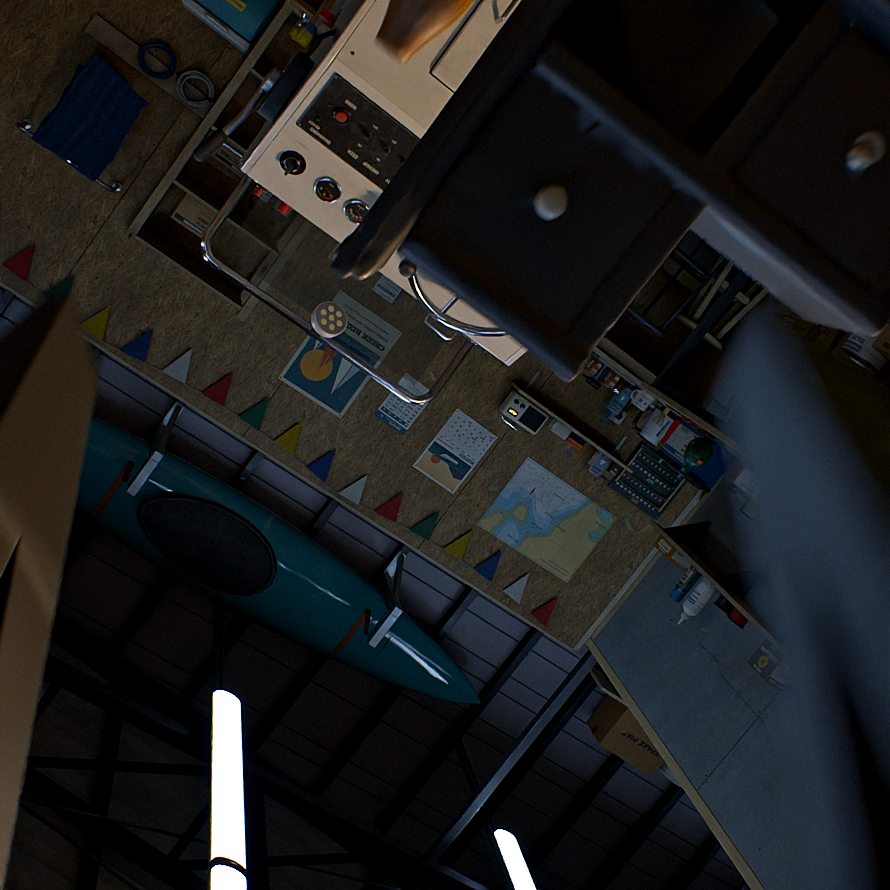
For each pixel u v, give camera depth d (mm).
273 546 6102
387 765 7058
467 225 484
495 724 7119
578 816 7315
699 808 3988
